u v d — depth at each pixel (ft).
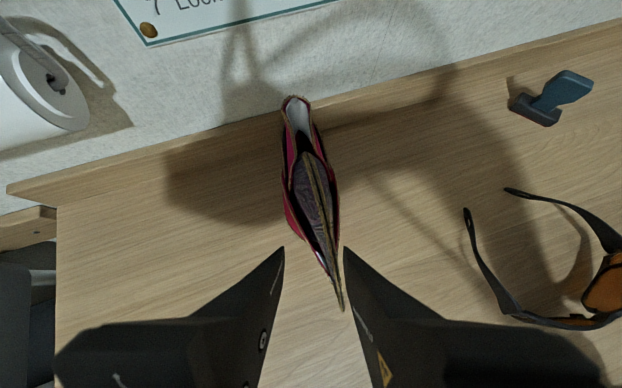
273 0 0.526
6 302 0.953
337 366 0.746
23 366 0.948
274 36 0.611
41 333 1.925
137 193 0.938
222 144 0.891
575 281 0.826
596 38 1.054
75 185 0.836
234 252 0.862
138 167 0.857
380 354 0.242
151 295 0.816
